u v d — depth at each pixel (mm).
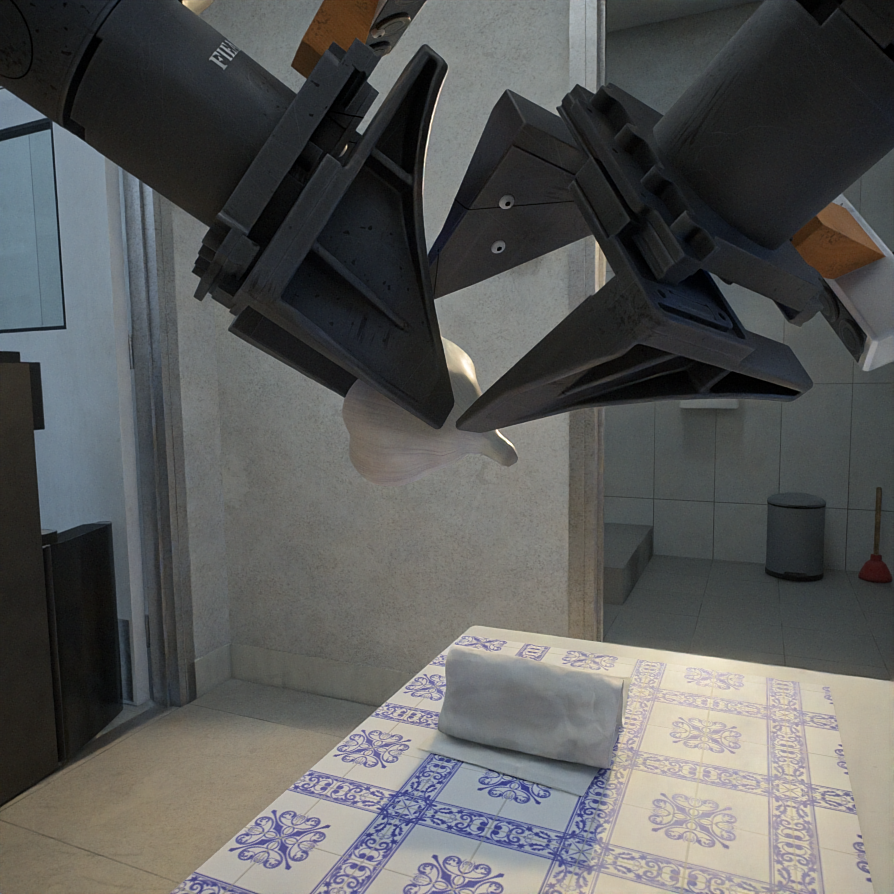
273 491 2189
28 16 210
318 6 1967
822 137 195
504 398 234
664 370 248
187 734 1960
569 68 1707
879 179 3247
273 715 2062
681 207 204
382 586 2065
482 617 1947
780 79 193
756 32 199
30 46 214
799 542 3265
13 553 1655
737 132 202
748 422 3566
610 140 215
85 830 1548
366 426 263
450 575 1974
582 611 1824
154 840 1510
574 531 1812
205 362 2183
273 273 214
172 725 2012
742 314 3530
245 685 2267
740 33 206
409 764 436
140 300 2011
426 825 376
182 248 2085
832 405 3410
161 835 1527
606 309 202
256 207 226
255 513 2225
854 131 193
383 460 269
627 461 3825
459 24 1812
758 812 383
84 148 1991
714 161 208
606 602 3008
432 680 556
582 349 207
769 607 2931
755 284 223
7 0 207
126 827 1556
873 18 178
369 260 243
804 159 199
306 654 2199
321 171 217
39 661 1728
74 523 2161
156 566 2086
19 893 1360
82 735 1879
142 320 2016
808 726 474
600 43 1710
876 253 270
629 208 206
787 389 255
